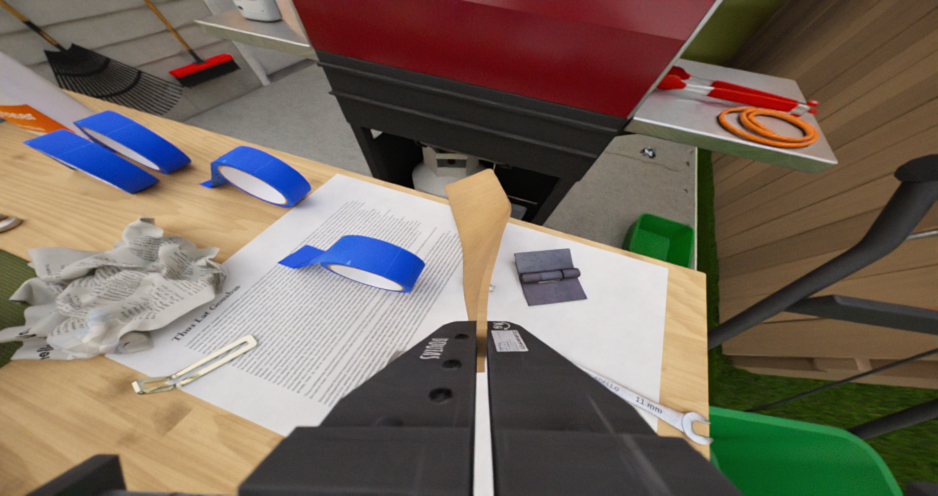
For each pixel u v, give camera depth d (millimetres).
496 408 61
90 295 195
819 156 399
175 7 1420
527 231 296
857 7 1246
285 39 520
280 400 191
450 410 60
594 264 276
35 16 1095
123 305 199
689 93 496
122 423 178
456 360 81
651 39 319
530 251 281
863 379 713
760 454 534
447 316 234
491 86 441
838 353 706
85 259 209
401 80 486
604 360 221
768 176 1222
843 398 956
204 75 1585
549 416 58
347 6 401
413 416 59
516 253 260
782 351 826
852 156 925
